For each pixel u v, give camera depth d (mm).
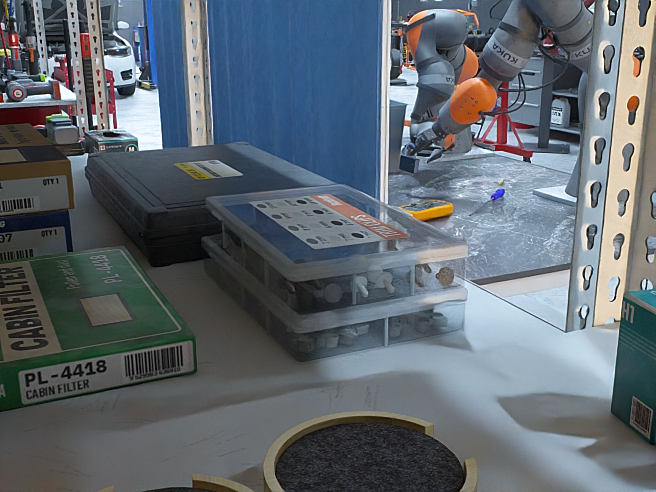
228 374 690
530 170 3155
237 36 2393
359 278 741
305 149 2045
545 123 7823
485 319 807
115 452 501
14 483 470
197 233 972
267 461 435
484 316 814
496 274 1957
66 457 496
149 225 950
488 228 2353
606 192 658
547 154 7643
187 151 1334
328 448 454
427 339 760
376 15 1634
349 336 736
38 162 964
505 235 2282
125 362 662
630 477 472
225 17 2458
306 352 733
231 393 657
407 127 9343
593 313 690
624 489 461
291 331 737
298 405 558
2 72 6396
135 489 463
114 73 11849
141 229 960
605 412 547
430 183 2941
